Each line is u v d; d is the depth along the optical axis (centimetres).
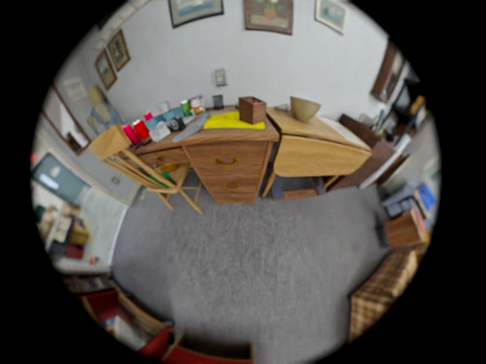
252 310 24.5
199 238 67.1
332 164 39.7
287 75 39.6
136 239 56.2
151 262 44.8
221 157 36.8
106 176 49.8
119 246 43.3
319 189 74.2
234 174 46.0
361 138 34.3
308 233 61.1
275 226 71.0
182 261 52.0
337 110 47.9
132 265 35.4
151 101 50.5
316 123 39.1
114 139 13.2
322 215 68.7
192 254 57.3
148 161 38.5
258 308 25.3
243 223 75.5
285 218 74.4
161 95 49.0
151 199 91.7
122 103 40.1
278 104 59.3
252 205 85.0
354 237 41.1
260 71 40.8
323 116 57.7
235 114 41.3
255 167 41.1
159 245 58.1
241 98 26.5
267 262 51.8
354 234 43.1
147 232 64.4
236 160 37.0
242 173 45.2
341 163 38.1
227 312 23.8
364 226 42.0
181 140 28.3
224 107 54.7
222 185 54.8
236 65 38.3
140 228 65.7
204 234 69.7
